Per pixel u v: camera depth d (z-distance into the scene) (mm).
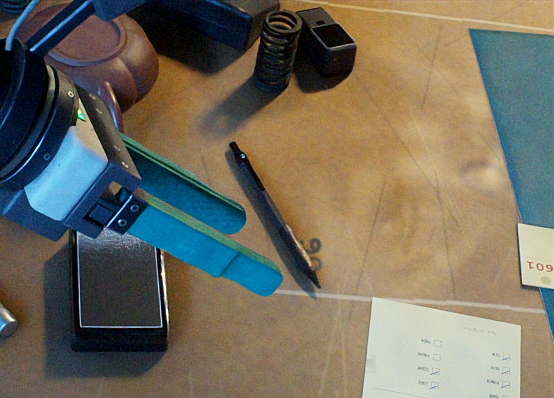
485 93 1027
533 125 1009
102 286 813
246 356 817
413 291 875
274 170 932
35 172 604
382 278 878
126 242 841
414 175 951
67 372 787
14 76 599
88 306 801
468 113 1008
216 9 996
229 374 805
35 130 595
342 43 999
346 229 904
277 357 820
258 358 817
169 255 863
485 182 958
